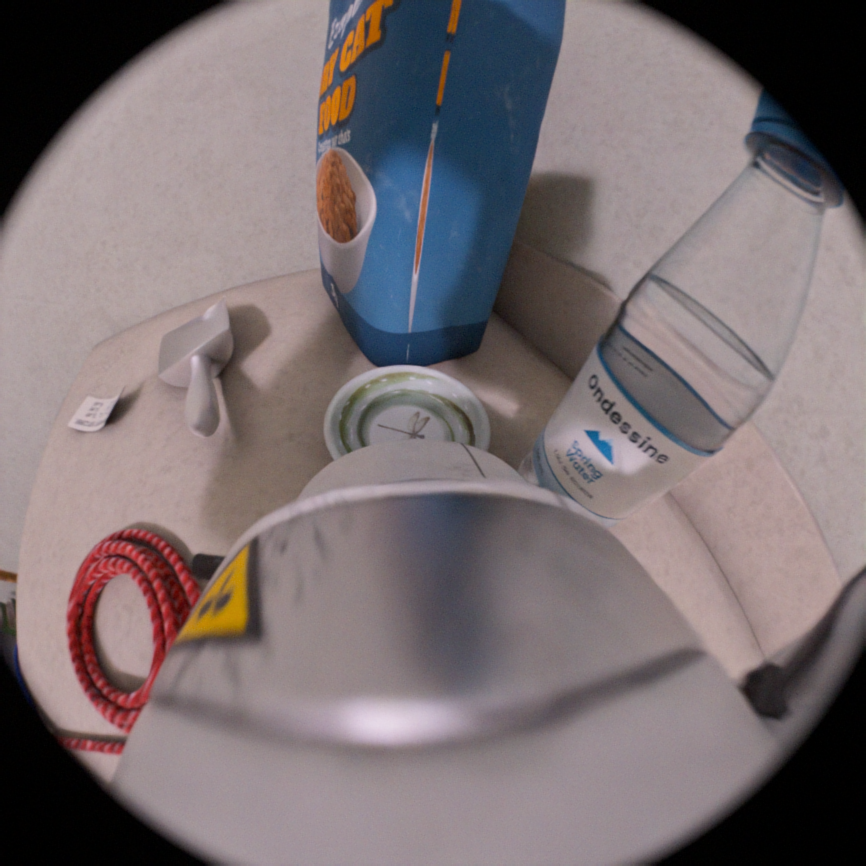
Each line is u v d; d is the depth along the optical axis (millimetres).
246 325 237
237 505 132
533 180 197
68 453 113
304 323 245
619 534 151
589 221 174
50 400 178
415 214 116
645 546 147
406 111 72
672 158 86
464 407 177
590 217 172
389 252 134
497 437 187
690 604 120
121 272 176
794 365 76
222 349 175
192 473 136
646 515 162
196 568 52
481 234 139
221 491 134
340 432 153
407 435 167
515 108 76
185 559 106
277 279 311
